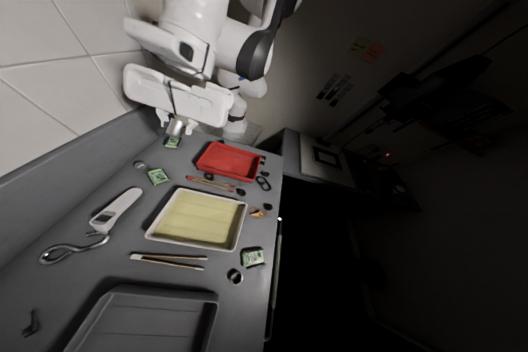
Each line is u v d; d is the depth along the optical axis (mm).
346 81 715
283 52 645
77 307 221
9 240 215
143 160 437
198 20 163
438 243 875
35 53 176
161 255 303
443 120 679
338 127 924
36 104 198
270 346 780
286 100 880
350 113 887
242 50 226
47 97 205
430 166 1083
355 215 1539
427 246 916
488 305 627
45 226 260
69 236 273
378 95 690
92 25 217
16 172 201
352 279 1208
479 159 854
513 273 606
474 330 629
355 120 828
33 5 157
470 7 429
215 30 184
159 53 178
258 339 269
